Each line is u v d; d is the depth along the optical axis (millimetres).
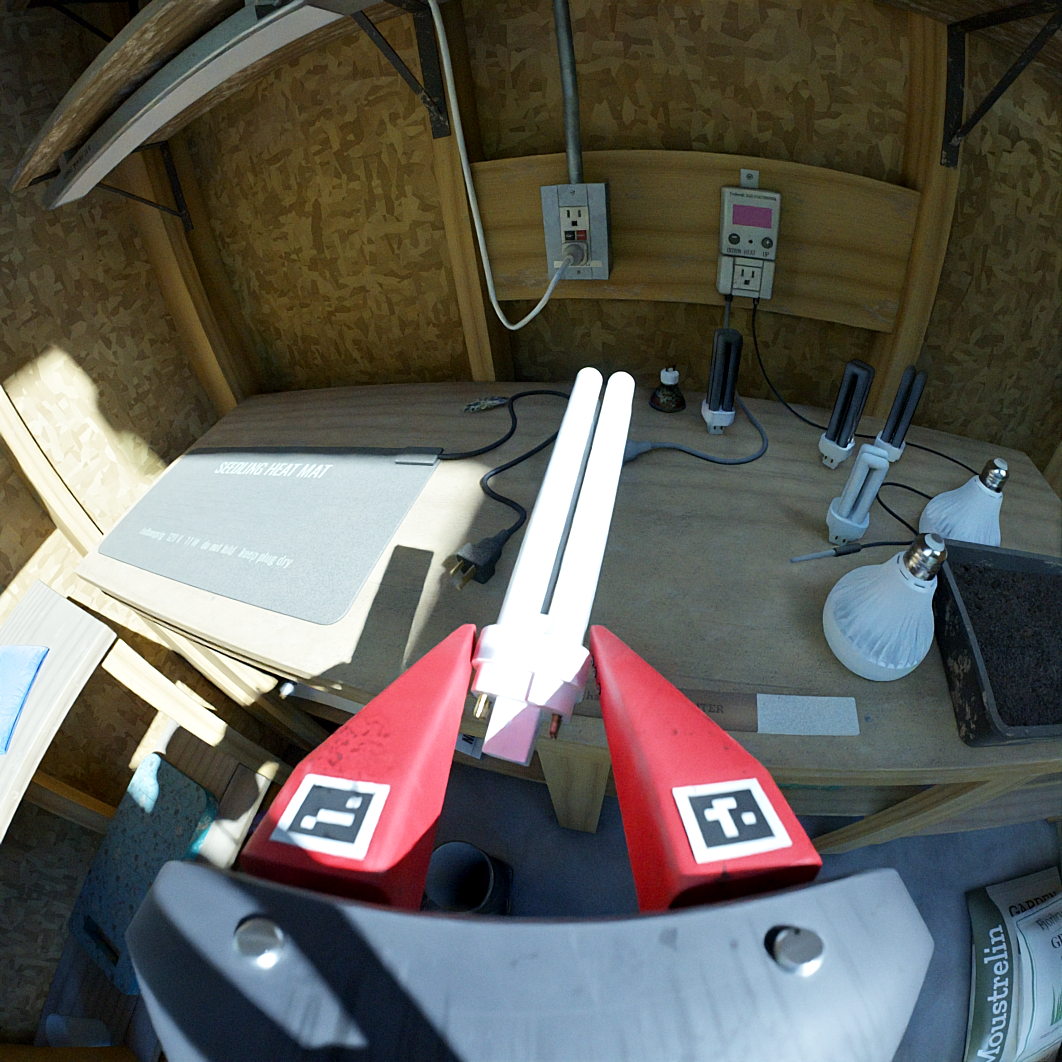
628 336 634
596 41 331
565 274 481
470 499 460
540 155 421
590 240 444
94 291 465
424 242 593
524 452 510
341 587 388
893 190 315
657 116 391
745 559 365
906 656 235
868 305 429
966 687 217
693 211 427
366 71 393
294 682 934
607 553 388
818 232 392
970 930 494
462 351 725
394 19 329
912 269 363
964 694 218
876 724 243
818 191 356
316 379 840
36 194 290
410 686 99
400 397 657
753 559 364
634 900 800
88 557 487
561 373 712
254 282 692
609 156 404
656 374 667
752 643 308
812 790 672
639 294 526
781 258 433
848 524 331
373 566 404
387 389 687
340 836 52
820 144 348
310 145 486
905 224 336
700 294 502
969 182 284
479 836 949
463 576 355
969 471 412
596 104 397
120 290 514
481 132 453
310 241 617
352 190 541
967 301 398
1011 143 210
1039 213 249
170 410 689
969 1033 284
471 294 560
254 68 302
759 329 563
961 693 222
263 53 214
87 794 505
